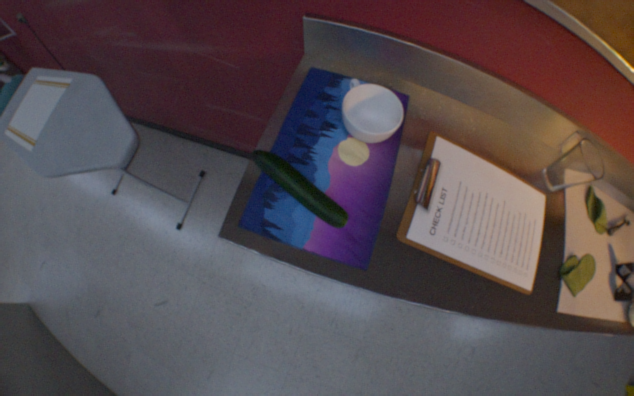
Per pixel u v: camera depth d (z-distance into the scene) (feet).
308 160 1.396
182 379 3.333
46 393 1.829
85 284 3.797
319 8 1.338
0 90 1.770
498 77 1.231
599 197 1.297
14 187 4.514
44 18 1.750
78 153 1.574
